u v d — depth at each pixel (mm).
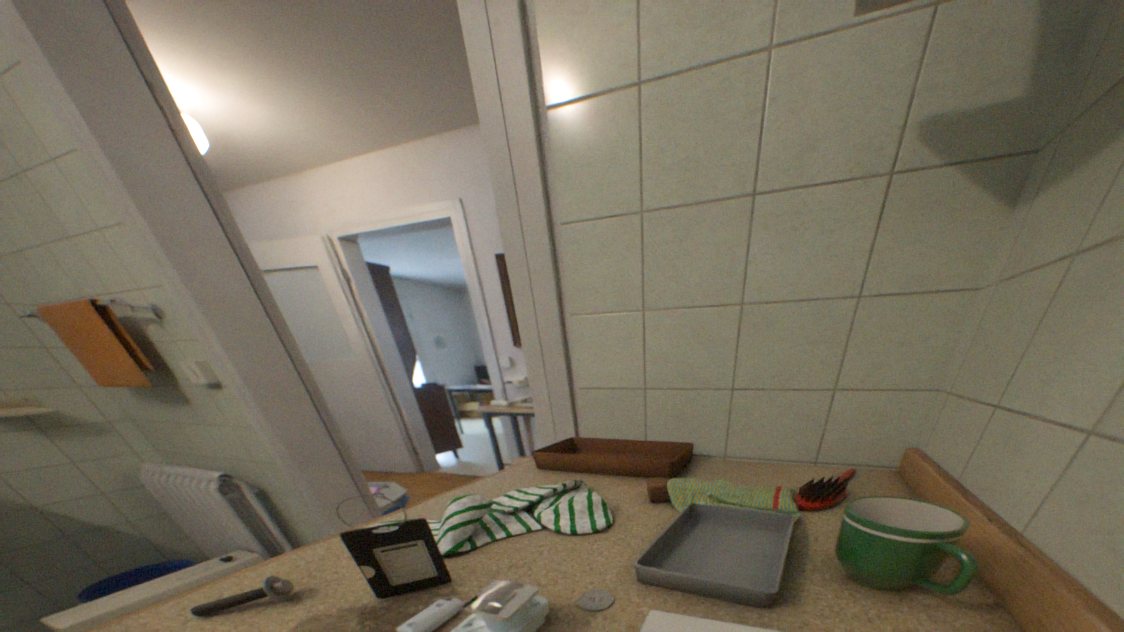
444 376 6108
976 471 385
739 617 271
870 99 413
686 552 358
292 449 1165
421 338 5619
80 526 1341
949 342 503
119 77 772
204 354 1038
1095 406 250
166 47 1347
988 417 383
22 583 1257
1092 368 259
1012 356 362
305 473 1210
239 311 999
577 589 309
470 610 228
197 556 1634
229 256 963
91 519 1360
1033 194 386
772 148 458
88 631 272
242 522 1286
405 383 2984
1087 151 314
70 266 1022
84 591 1282
